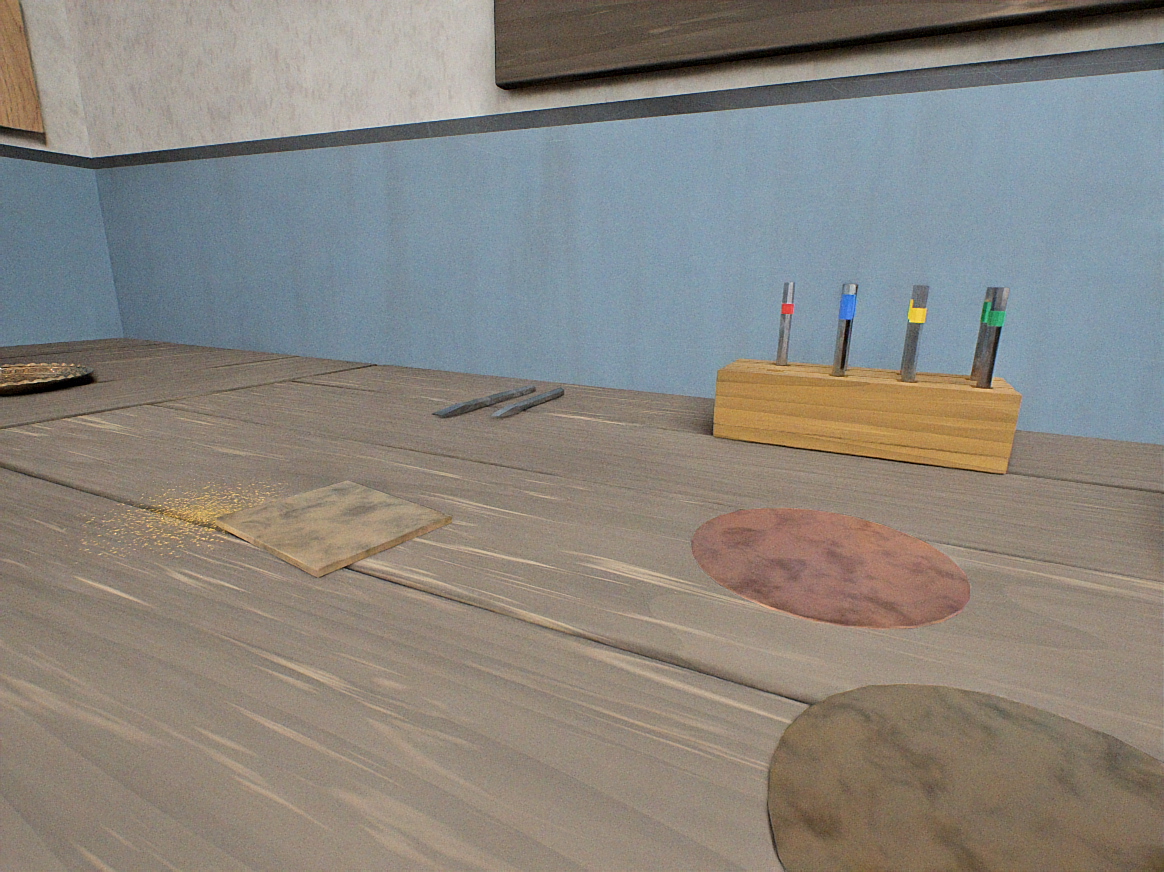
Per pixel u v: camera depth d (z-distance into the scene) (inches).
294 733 6.75
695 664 8.13
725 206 23.92
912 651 8.42
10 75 35.54
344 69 30.15
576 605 9.43
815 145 22.11
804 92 21.87
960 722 7.04
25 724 6.81
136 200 39.33
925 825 5.70
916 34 19.70
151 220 39.14
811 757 6.48
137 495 13.58
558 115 25.98
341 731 6.79
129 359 33.19
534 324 28.80
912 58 20.32
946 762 6.45
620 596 9.71
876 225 21.86
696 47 22.29
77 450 16.77
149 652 8.12
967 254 20.89
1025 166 19.69
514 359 29.72
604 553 11.20
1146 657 8.39
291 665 7.91
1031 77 19.12
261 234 35.18
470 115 27.77
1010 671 8.03
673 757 6.52
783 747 6.61
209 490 13.97
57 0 37.69
